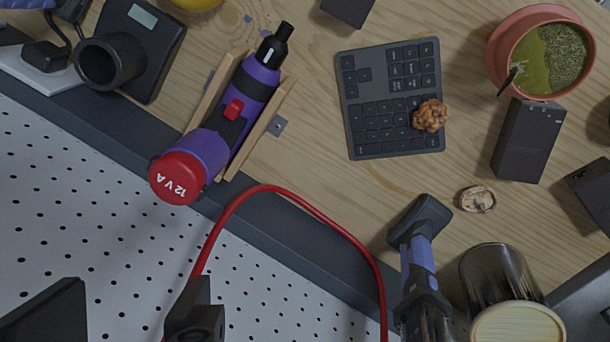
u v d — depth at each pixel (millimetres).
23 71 491
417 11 478
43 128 493
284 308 493
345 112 535
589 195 505
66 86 515
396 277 626
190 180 388
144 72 527
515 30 404
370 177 581
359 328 540
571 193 545
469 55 490
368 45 503
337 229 614
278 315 479
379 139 540
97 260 402
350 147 556
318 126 559
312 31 506
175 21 509
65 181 452
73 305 151
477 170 551
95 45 486
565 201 551
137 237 450
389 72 501
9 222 383
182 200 400
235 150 536
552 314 474
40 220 401
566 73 403
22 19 558
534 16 406
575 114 500
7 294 339
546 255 592
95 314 362
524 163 499
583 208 552
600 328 632
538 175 503
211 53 538
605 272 591
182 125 591
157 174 390
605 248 572
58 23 552
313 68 525
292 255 537
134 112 568
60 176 453
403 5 477
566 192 545
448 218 564
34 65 501
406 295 465
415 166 563
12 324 123
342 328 522
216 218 530
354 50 499
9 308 332
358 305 557
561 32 388
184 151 402
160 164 386
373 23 491
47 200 421
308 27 504
